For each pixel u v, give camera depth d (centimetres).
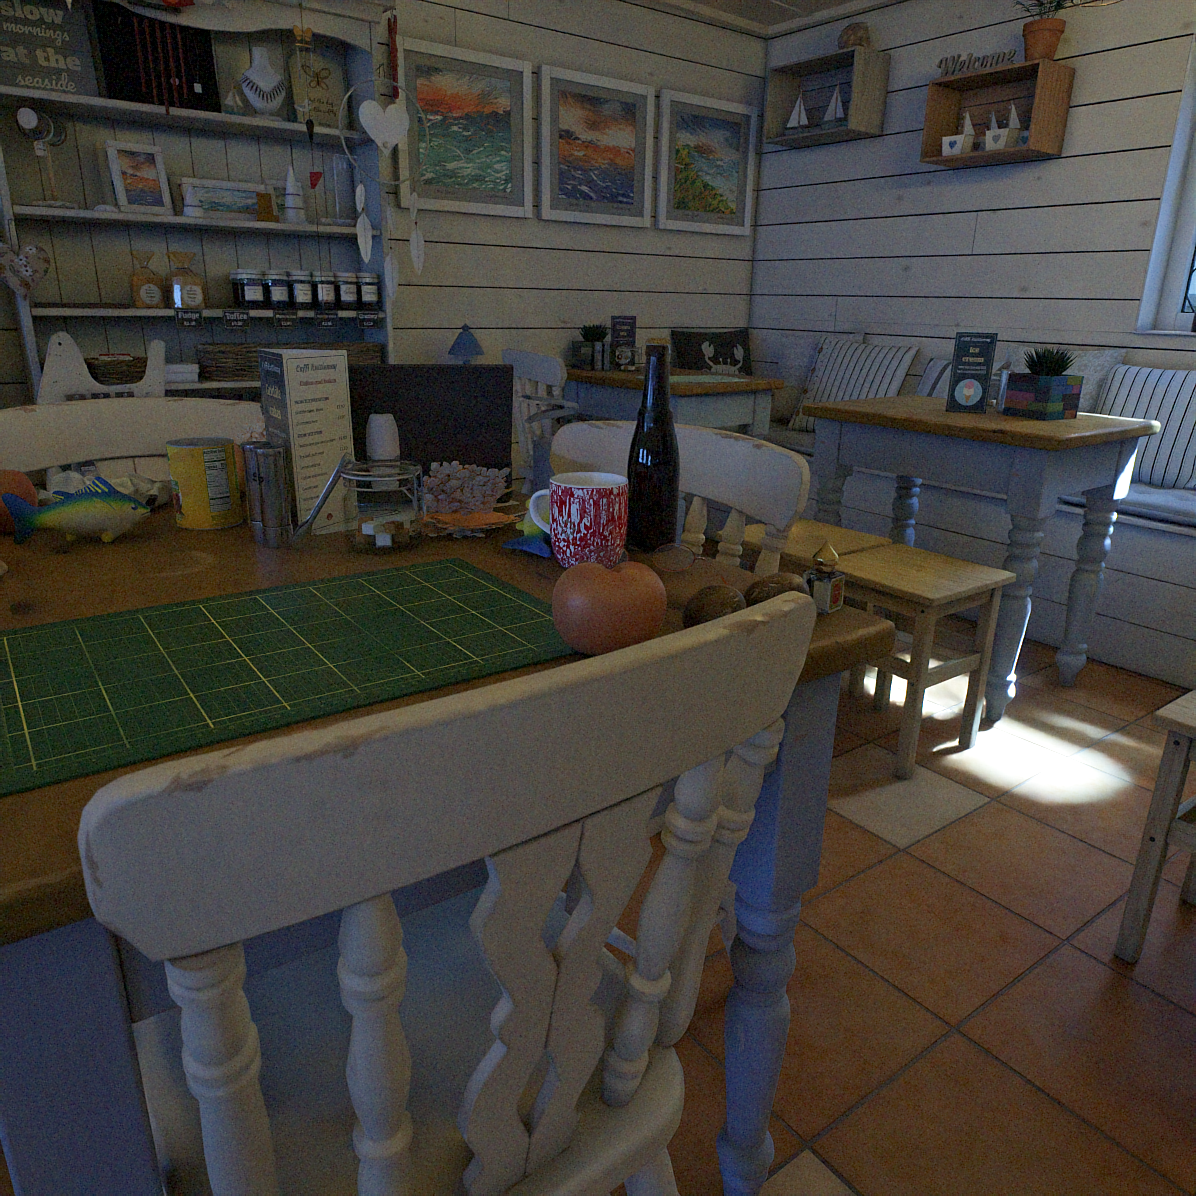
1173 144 276.4
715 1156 114.1
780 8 360.4
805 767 85.1
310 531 99.3
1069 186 302.7
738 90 388.4
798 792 85.5
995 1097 123.5
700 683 48.9
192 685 64.9
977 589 197.9
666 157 371.7
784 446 363.2
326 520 108.9
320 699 63.1
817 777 86.7
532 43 327.3
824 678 83.0
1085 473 224.0
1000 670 229.7
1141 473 276.4
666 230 385.4
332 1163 63.3
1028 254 317.6
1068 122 299.3
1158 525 255.0
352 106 291.8
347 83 291.7
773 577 79.1
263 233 288.6
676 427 127.4
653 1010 64.3
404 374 112.1
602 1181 63.9
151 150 255.1
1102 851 180.2
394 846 40.4
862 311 376.6
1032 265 317.1
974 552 304.1
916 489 286.7
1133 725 234.8
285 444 103.5
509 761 41.6
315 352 102.9
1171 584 256.3
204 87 257.0
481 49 316.7
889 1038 133.0
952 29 324.9
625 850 51.5
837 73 364.4
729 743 55.2
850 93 361.2
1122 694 253.6
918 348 353.9
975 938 154.4
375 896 41.5
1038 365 231.1
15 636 73.3
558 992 54.0
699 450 124.8
